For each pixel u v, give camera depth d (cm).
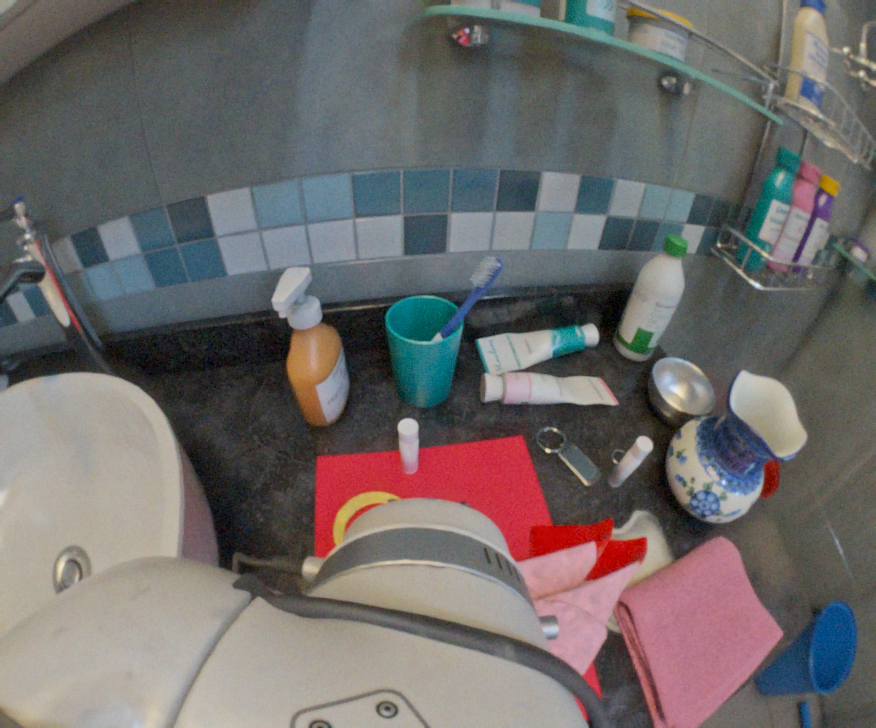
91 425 26.1
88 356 28.4
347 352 45.0
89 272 30.8
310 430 36.7
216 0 17.3
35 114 16.2
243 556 12.8
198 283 36.1
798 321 68.1
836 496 58.7
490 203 36.6
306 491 31.6
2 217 14.5
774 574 21.7
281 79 24.3
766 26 19.5
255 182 30.4
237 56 21.7
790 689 32.2
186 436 34.8
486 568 8.8
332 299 41.5
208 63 21.3
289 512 29.8
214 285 36.8
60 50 13.2
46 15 6.7
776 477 82.1
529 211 38.1
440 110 29.1
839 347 62.4
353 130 29.1
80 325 26.6
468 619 6.4
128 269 32.3
